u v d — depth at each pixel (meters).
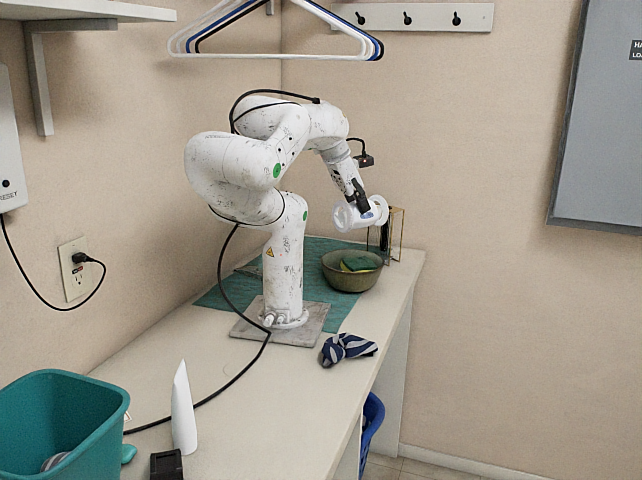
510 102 1.526
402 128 1.660
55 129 0.876
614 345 1.646
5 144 0.738
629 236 1.528
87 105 0.938
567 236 1.591
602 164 1.385
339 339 1.110
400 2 1.541
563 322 1.680
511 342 1.763
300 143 0.901
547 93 1.484
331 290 1.430
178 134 1.226
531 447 1.864
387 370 1.934
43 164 0.862
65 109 0.890
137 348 1.125
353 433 1.189
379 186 1.749
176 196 1.253
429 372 1.909
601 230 1.474
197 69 1.263
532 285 1.677
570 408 1.765
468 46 1.517
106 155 1.004
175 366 1.063
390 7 1.539
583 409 1.750
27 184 0.836
